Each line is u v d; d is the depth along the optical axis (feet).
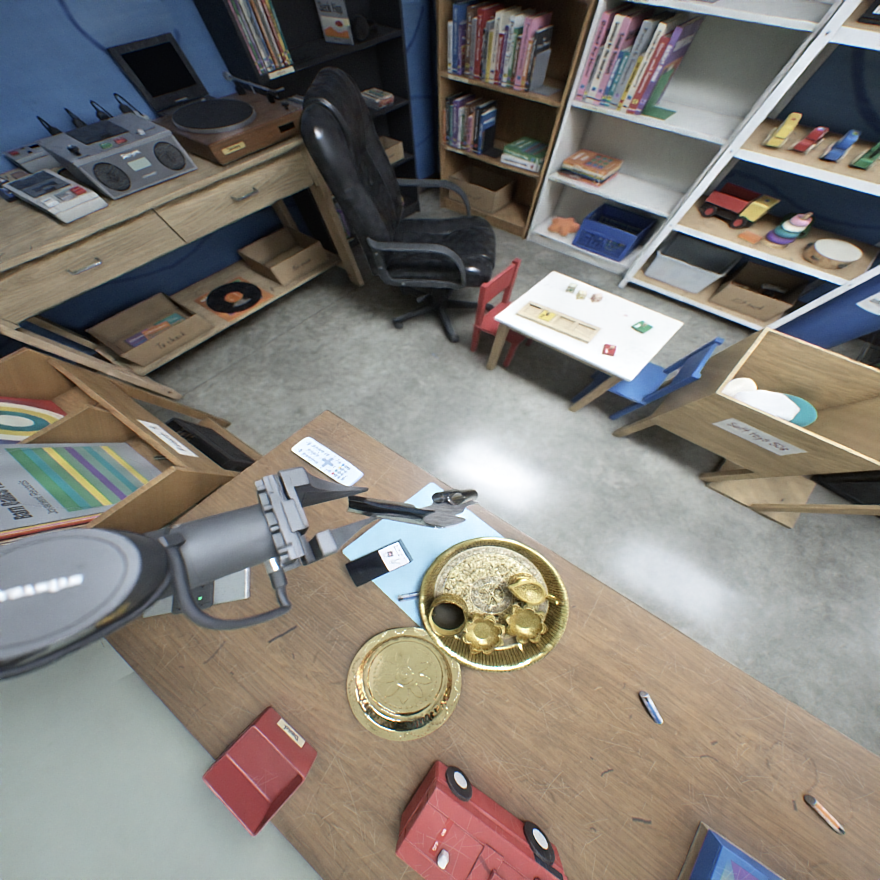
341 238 5.253
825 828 1.502
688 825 1.507
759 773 1.585
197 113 3.419
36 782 1.215
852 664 3.696
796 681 3.628
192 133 3.329
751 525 4.380
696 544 4.274
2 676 0.423
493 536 2.067
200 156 3.572
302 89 4.729
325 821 1.517
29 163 3.330
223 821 1.428
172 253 5.084
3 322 3.135
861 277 4.251
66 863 1.092
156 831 1.282
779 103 4.058
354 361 5.622
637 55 3.898
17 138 3.351
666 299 6.260
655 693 1.724
